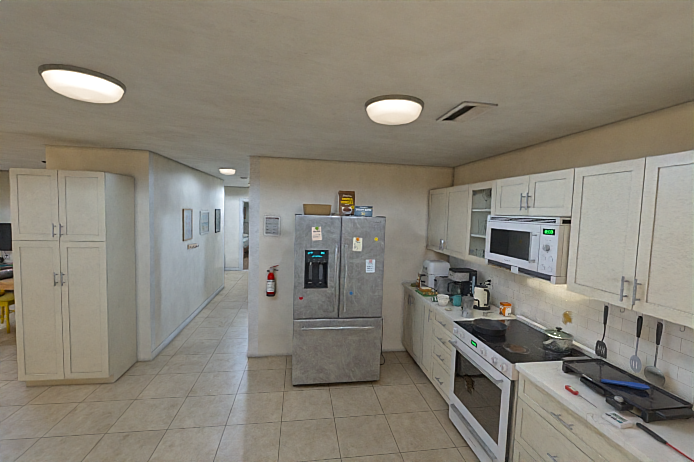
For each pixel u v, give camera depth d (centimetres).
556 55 119.2
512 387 197.3
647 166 150.3
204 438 246.3
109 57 131.8
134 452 229.7
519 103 171.3
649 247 148.8
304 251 307.1
